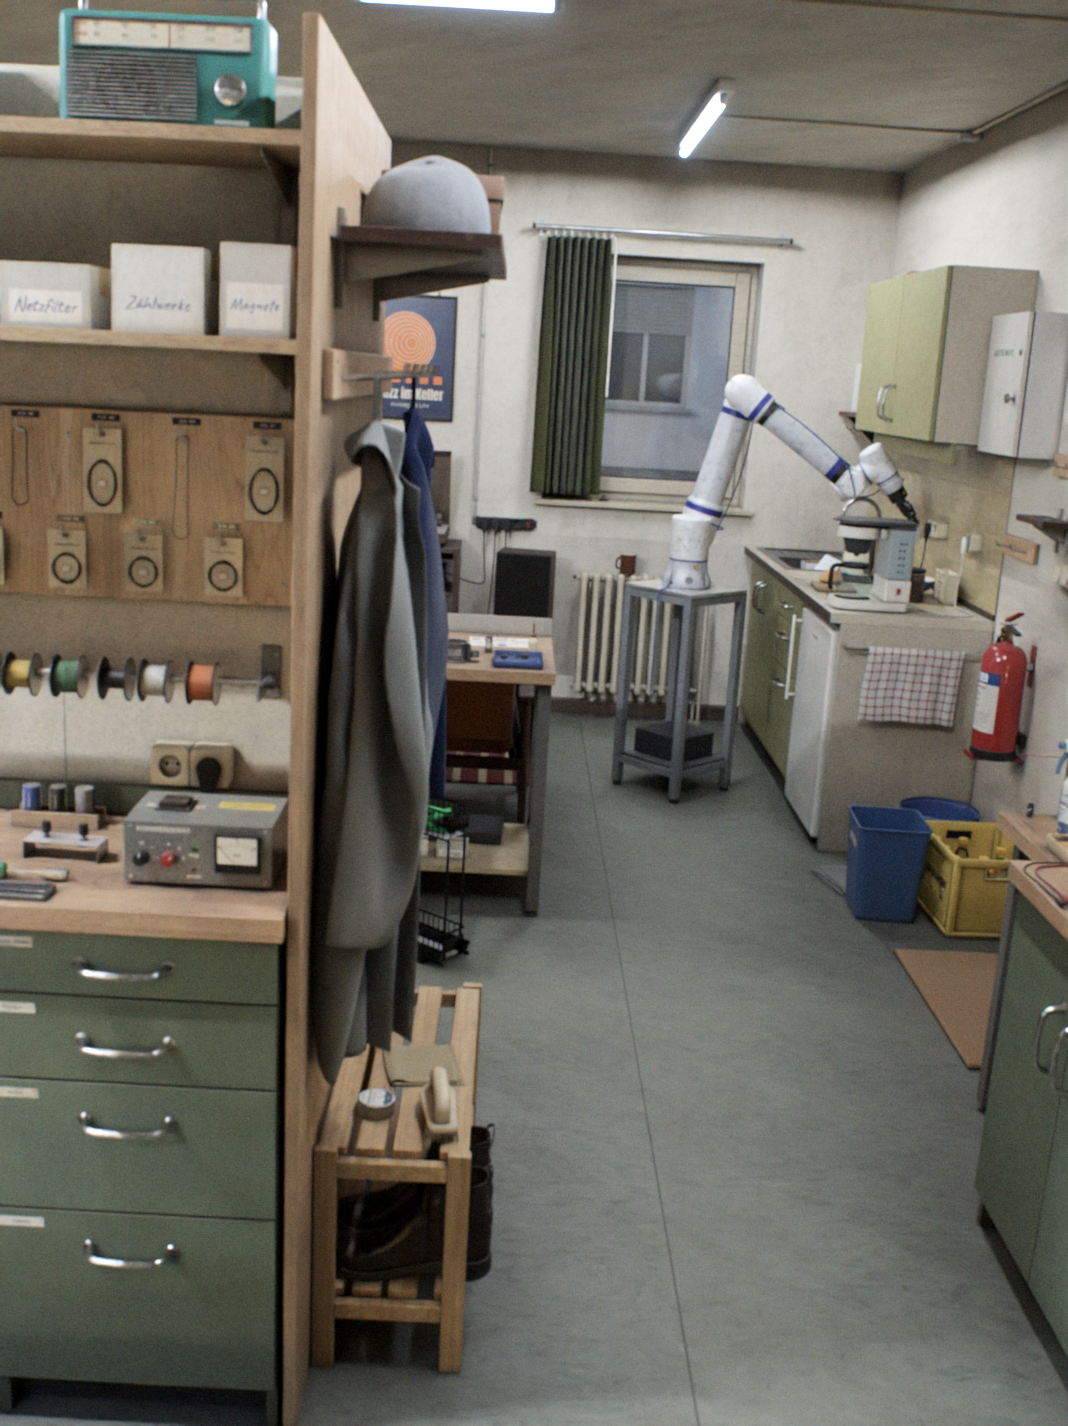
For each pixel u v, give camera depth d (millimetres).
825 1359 2468
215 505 2270
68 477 2257
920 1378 2430
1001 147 5180
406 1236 2393
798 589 5586
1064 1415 2352
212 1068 2065
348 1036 2154
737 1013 3833
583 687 6995
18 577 2294
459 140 6382
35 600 2326
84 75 1963
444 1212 2374
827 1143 3190
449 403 6770
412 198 1959
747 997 3937
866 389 5779
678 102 5218
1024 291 4754
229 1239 2134
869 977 4116
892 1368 2452
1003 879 4397
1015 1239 2647
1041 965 2603
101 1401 2265
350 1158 2300
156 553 2265
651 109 5386
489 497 6887
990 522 5104
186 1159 2101
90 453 2227
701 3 3821
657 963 4134
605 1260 2720
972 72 4424
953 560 5515
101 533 2279
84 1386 2264
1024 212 4911
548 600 6643
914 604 5308
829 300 6681
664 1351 2468
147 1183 2110
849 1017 3844
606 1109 3289
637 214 6581
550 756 6308
